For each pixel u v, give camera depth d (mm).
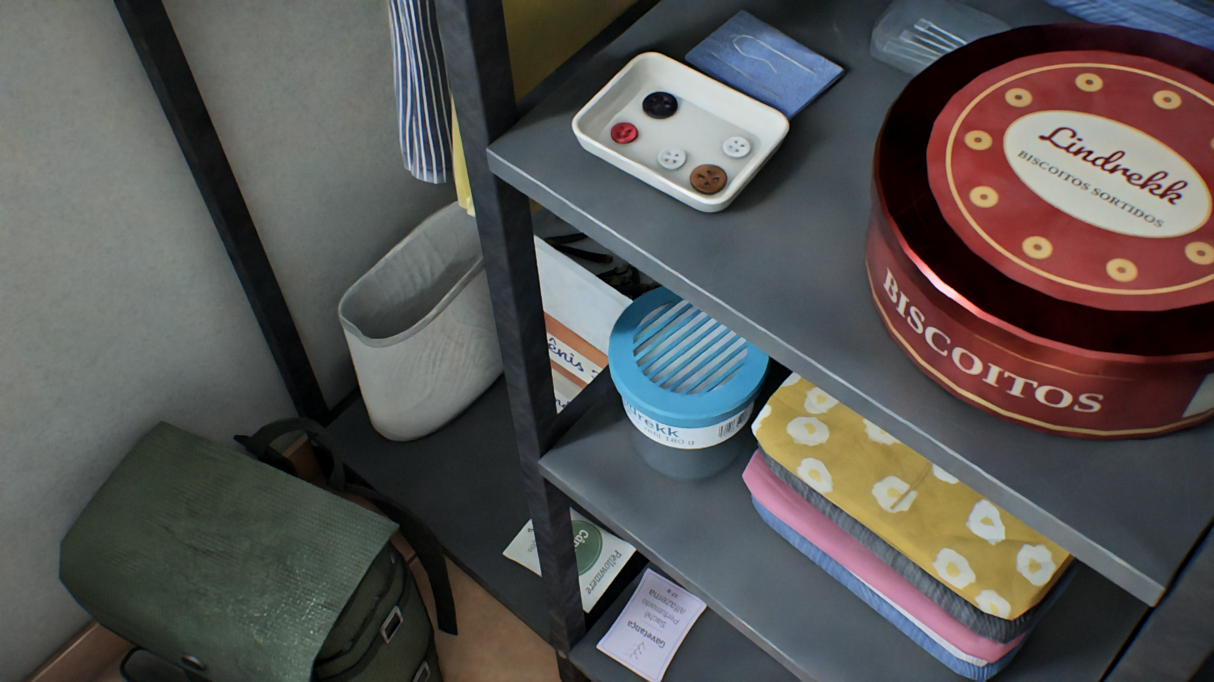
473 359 1405
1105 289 550
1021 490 578
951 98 618
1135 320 541
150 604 1133
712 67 735
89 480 1266
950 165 594
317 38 1190
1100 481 579
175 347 1259
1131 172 586
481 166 738
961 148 599
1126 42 634
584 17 799
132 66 1048
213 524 1146
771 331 633
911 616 865
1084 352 535
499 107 705
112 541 1147
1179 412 575
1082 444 590
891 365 619
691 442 913
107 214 1108
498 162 711
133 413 1263
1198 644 566
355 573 1116
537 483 1031
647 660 1271
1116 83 618
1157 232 566
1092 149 595
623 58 748
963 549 795
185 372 1289
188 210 1177
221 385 1343
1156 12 719
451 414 1431
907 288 589
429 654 1287
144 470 1183
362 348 1298
